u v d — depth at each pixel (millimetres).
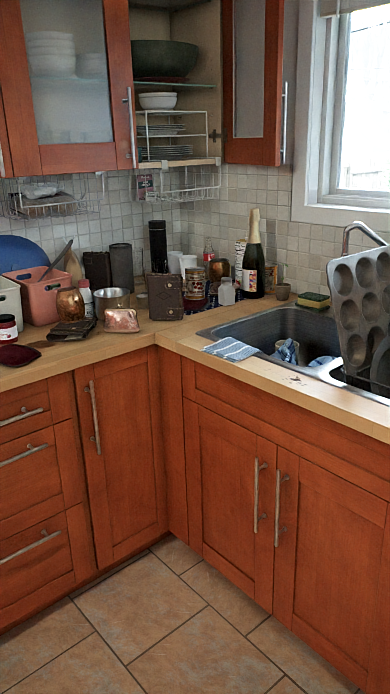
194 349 1543
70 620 1783
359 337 1333
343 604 1395
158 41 1867
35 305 1735
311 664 1611
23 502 1571
